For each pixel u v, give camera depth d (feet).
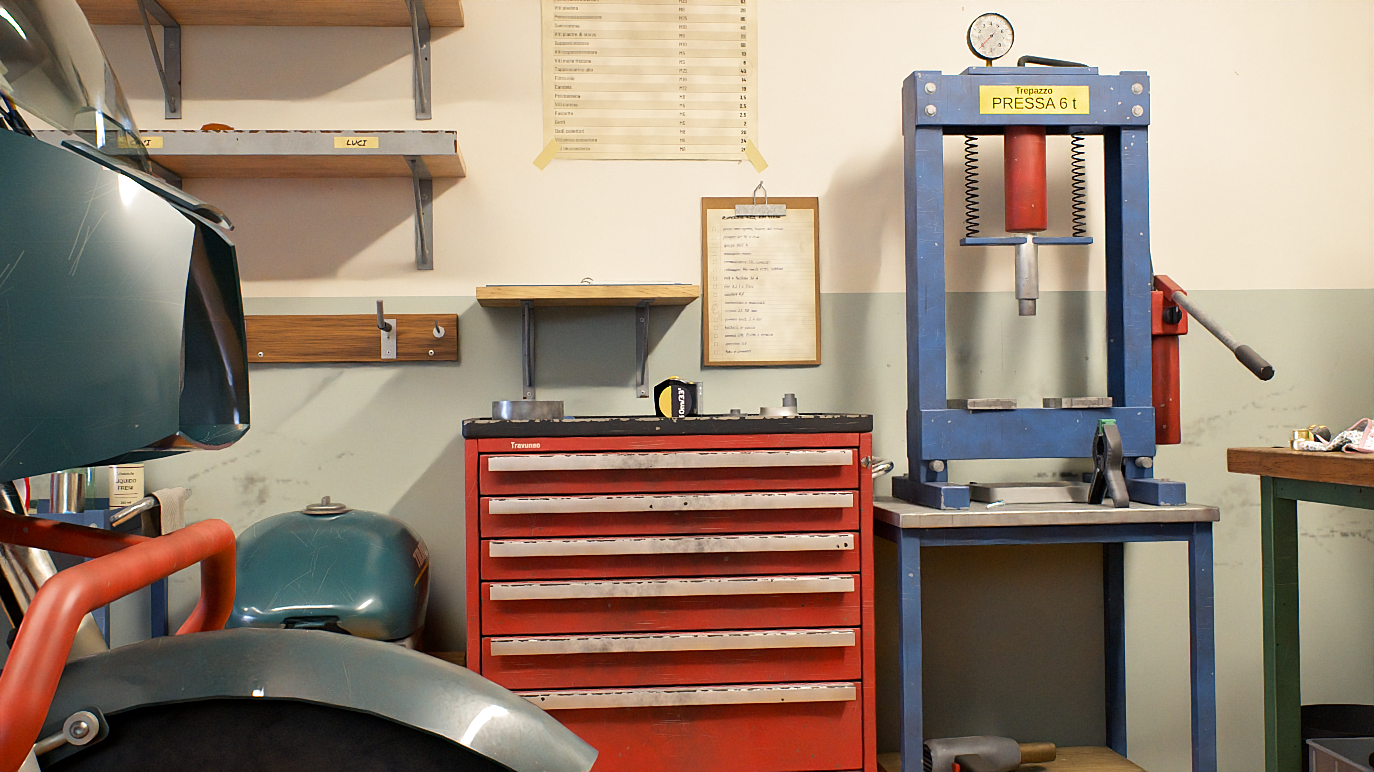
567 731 3.405
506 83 10.410
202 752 3.161
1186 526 9.164
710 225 10.493
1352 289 10.883
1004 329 10.676
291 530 9.102
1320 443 8.513
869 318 10.599
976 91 9.656
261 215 10.270
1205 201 10.801
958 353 10.648
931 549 10.621
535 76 10.427
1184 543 10.767
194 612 4.131
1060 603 10.691
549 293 9.604
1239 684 10.791
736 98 10.530
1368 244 10.895
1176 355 9.867
